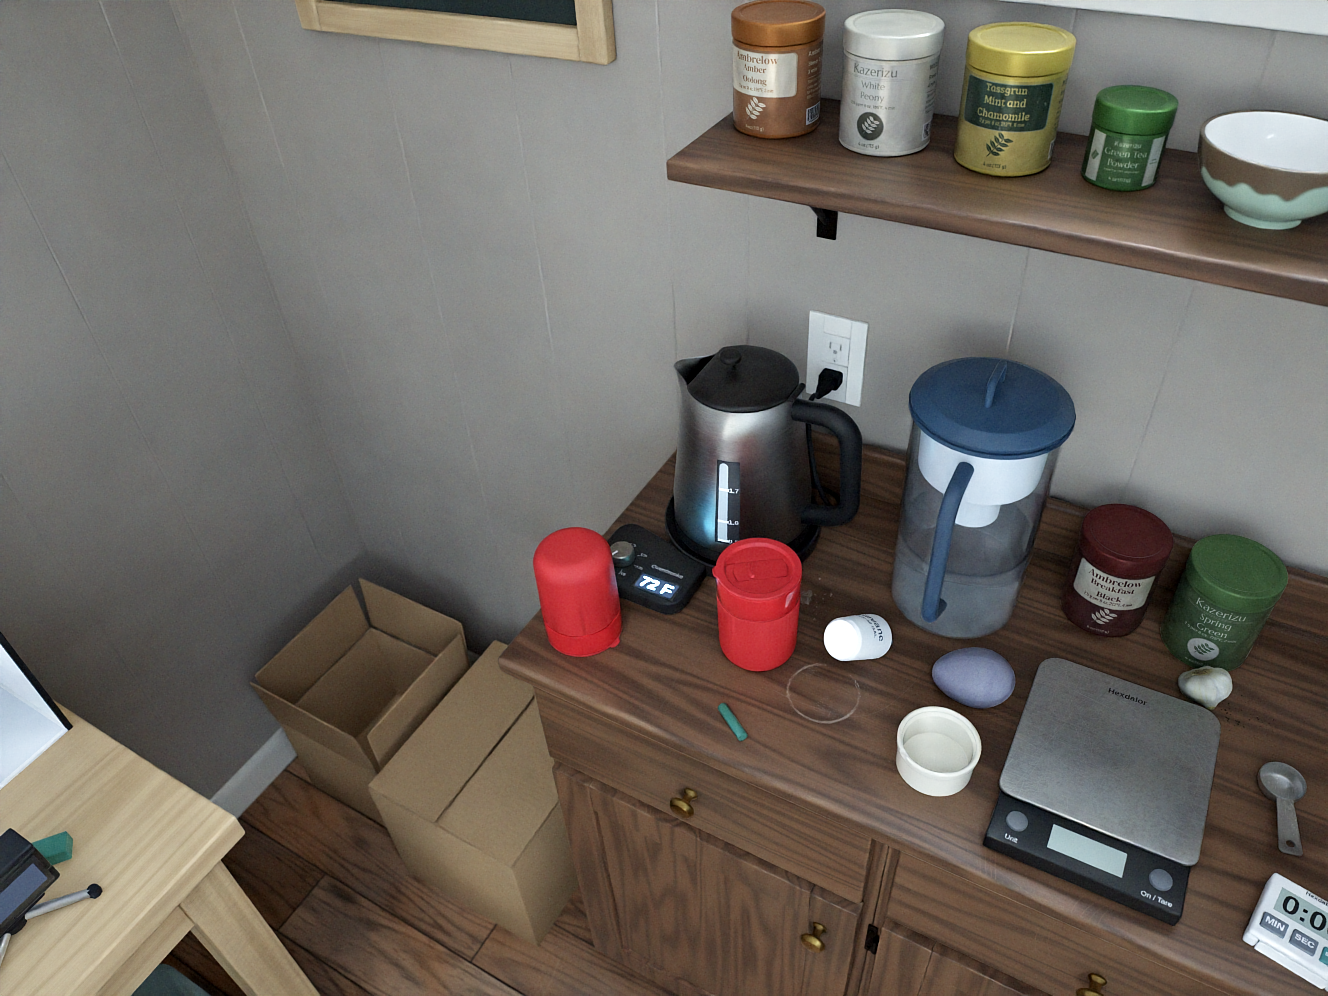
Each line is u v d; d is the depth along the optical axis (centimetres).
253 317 160.2
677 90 102.5
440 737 166.9
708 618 106.6
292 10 122.7
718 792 100.6
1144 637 101.2
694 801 104.5
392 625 191.7
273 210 149.8
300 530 184.3
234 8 127.6
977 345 103.1
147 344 144.4
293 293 160.5
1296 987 74.0
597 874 131.6
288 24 124.5
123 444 145.7
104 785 108.2
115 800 106.6
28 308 127.2
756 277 112.1
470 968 165.3
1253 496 97.4
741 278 113.3
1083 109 83.7
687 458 105.1
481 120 118.3
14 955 93.6
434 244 136.1
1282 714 93.0
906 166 81.3
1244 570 92.3
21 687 114.1
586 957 165.7
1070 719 90.6
